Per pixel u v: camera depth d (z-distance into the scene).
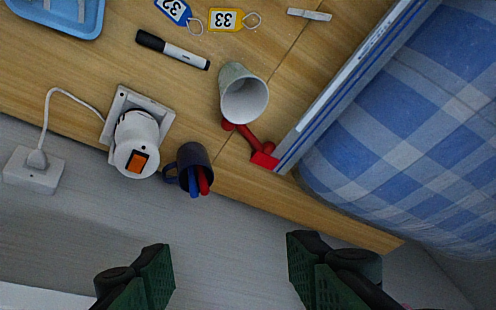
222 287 0.546
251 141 0.607
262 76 0.536
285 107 0.584
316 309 0.099
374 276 0.083
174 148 0.636
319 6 0.463
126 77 0.520
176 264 0.528
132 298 0.090
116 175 0.614
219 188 0.732
